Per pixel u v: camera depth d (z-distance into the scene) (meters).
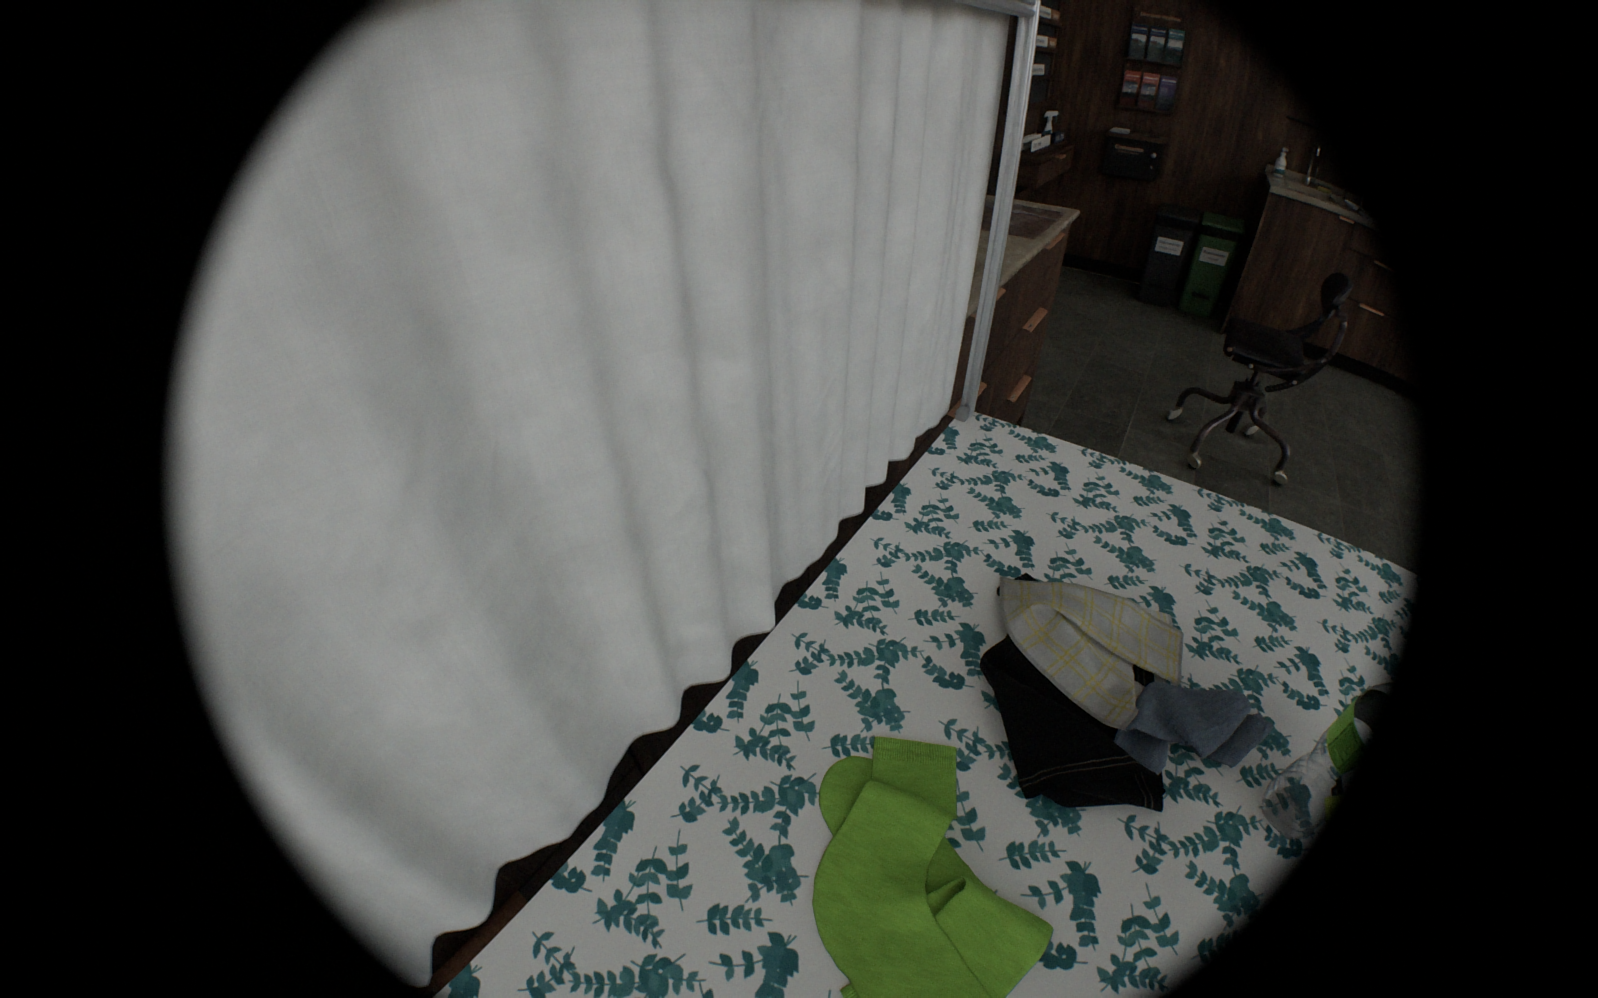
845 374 0.552
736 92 0.311
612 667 0.439
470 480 0.270
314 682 0.242
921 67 0.484
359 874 0.287
